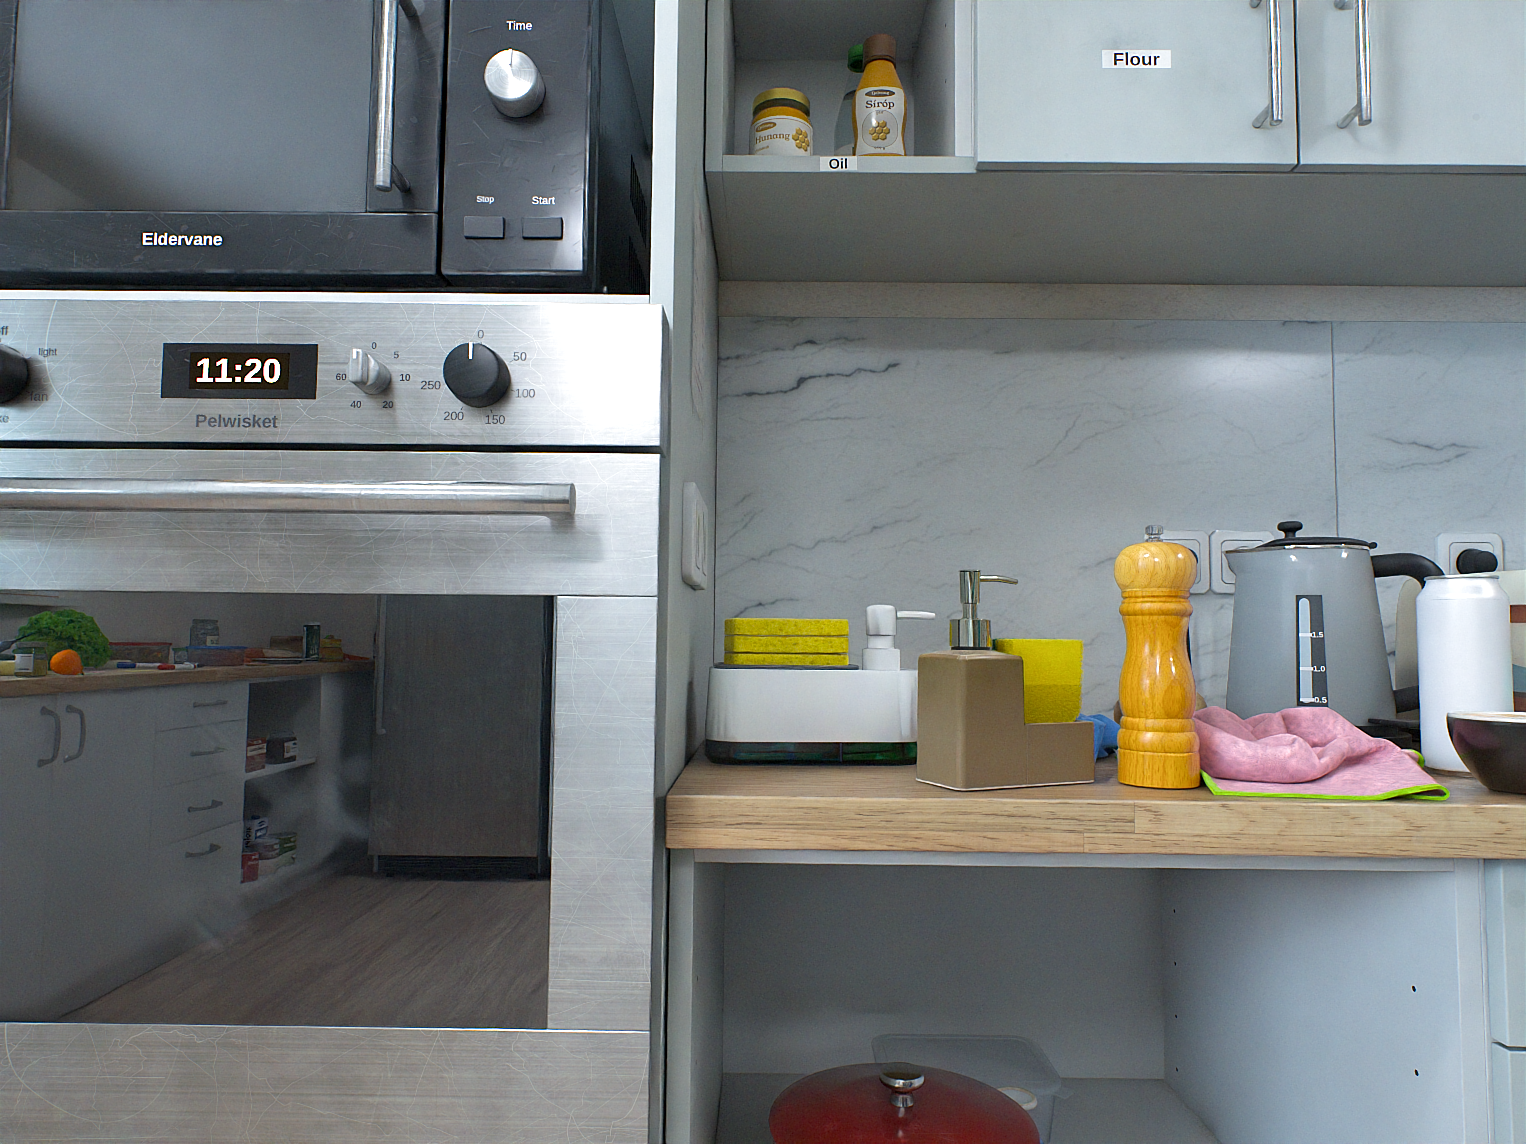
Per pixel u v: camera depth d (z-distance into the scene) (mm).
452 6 741
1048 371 1301
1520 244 1172
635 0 997
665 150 734
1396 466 1289
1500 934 694
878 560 1287
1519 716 758
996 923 1244
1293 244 1179
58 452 676
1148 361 1301
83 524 672
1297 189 1037
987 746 718
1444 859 715
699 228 938
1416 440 1291
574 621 665
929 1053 1234
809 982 1241
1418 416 1293
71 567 670
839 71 1319
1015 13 998
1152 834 678
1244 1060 1025
